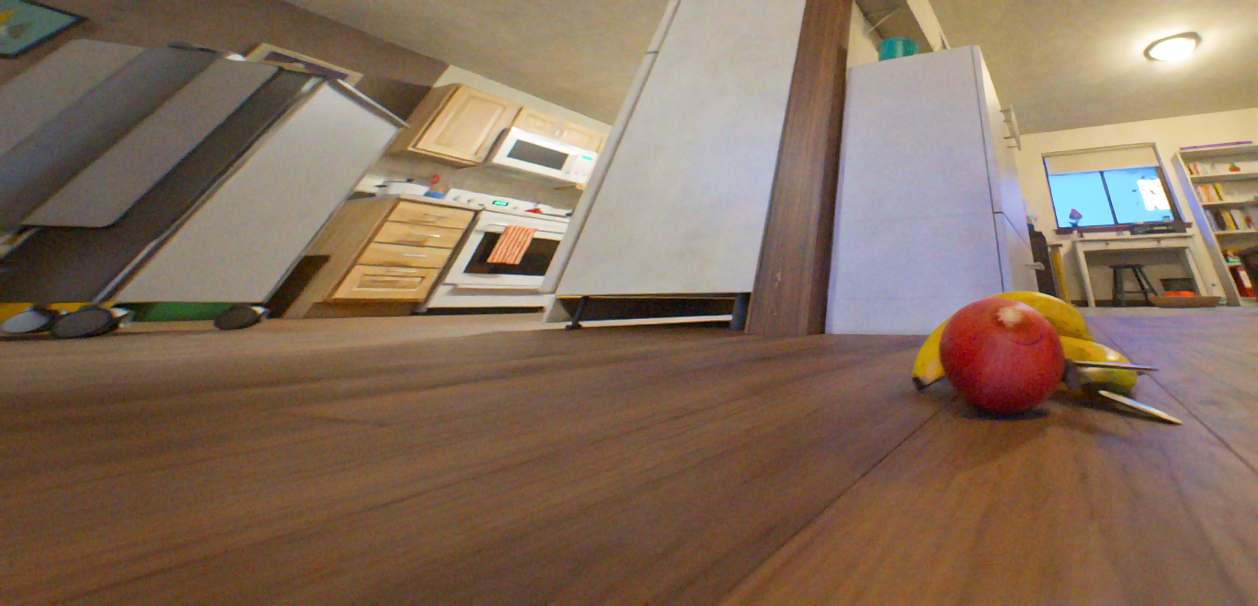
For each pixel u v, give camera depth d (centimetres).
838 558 10.0
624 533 11.2
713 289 97.5
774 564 9.8
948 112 102.3
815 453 17.0
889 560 9.9
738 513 12.2
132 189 94.7
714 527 11.5
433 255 279.1
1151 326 97.7
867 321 81.8
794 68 122.4
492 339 76.2
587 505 12.8
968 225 85.8
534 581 9.3
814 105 112.1
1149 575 9.3
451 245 288.4
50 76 98.3
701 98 136.8
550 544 10.7
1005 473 14.9
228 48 257.1
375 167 304.4
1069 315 34.6
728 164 117.3
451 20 301.2
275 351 58.5
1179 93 416.7
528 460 16.5
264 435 20.1
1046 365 21.7
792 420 21.9
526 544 10.7
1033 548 10.4
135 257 95.6
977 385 21.5
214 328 126.5
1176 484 13.9
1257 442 17.9
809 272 86.6
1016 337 21.8
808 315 82.0
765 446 17.9
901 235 89.1
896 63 116.5
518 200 377.4
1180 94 418.8
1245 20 308.5
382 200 272.4
